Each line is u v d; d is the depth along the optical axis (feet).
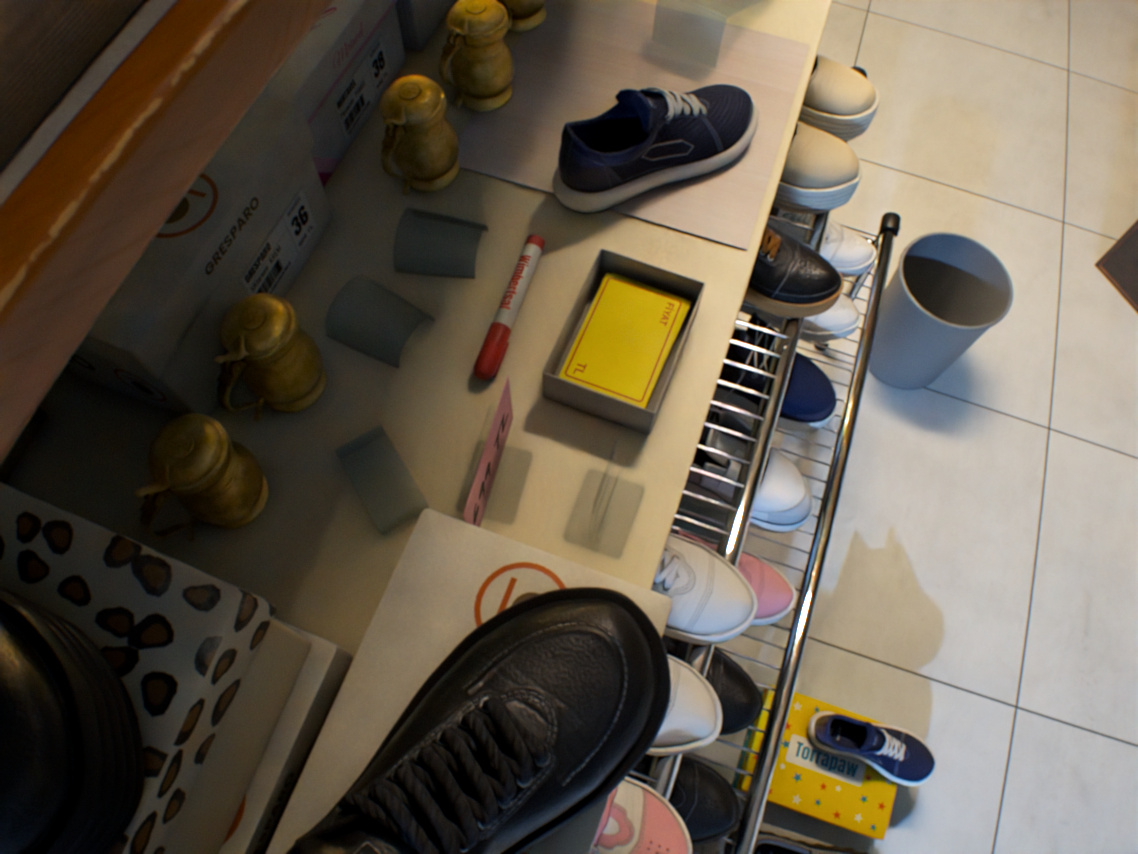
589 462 1.951
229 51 0.389
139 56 0.367
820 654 4.593
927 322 4.614
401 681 1.365
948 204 6.084
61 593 1.034
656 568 1.837
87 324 0.358
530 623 1.217
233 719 1.138
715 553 2.485
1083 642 4.599
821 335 3.936
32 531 1.071
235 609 1.034
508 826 1.038
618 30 2.626
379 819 0.948
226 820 1.217
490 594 1.433
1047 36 7.020
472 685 1.145
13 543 1.063
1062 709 4.428
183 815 1.061
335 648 1.382
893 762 3.877
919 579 4.785
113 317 1.636
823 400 3.619
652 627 1.245
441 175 2.262
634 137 2.320
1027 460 5.131
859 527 4.934
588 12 2.668
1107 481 5.062
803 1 2.720
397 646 1.391
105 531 1.073
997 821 4.172
